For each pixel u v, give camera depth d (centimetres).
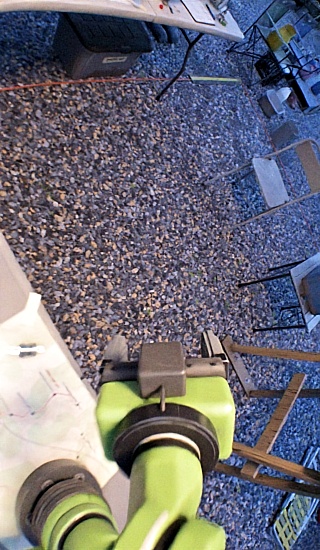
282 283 267.3
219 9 148.8
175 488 13.0
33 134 143.4
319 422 269.2
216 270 212.9
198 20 128.6
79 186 154.7
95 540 36.4
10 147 135.3
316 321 194.3
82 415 60.8
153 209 184.5
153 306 170.7
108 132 173.9
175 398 18.0
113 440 18.1
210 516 166.2
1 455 49.7
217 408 17.2
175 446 15.6
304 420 251.2
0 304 55.3
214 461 17.0
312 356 155.9
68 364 61.2
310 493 106.3
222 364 20.9
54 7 79.7
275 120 341.8
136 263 168.5
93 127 168.0
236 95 291.4
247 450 120.1
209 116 249.1
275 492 208.4
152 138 196.6
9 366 54.0
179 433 16.0
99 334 145.6
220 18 145.6
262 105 320.2
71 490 45.6
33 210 136.8
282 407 154.4
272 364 233.8
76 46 145.8
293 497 209.4
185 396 18.1
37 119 146.8
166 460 14.5
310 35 698.1
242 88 305.3
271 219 279.5
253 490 193.6
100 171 166.0
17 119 139.5
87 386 62.9
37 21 156.9
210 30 138.0
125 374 20.7
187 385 19.0
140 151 188.2
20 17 149.9
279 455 218.5
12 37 143.9
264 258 256.2
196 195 214.3
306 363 270.0
